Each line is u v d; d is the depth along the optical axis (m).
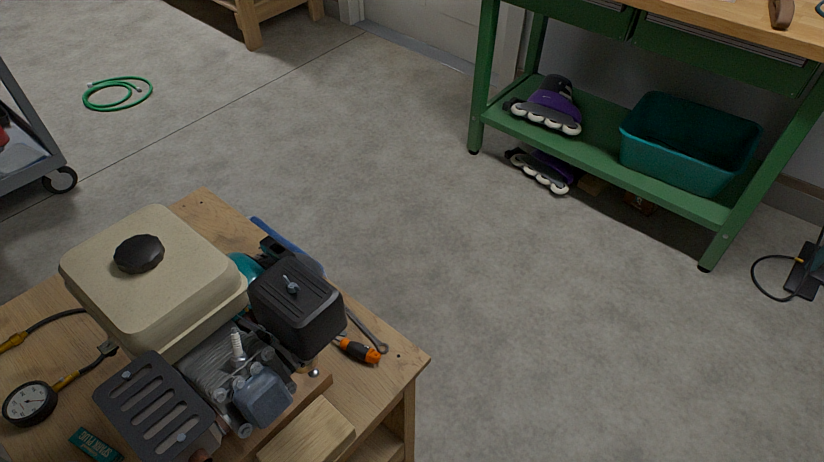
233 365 0.706
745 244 1.970
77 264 0.705
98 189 2.178
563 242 1.978
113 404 0.595
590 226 2.034
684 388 1.584
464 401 1.555
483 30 1.908
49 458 0.884
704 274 1.875
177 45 2.985
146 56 2.902
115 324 0.648
